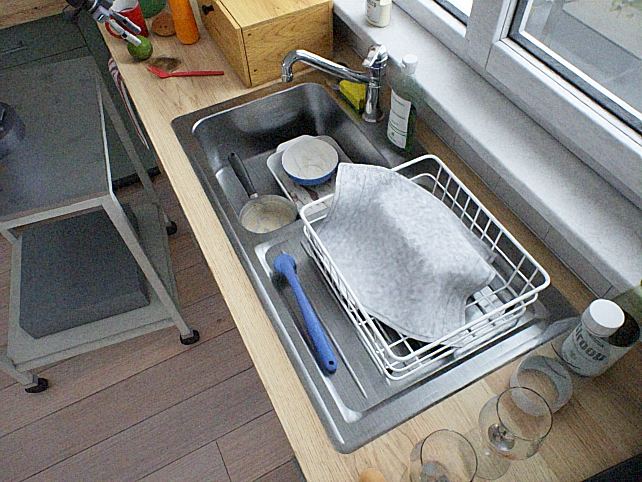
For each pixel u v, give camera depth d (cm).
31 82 142.6
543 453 75.7
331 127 134.3
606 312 59.6
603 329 59.0
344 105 124.7
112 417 173.0
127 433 169.7
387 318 87.3
